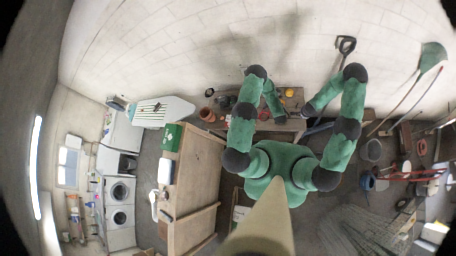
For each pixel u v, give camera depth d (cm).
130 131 242.4
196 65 101.2
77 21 36.0
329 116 160.4
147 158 253.2
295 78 101.2
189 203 120.6
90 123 191.0
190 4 50.3
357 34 45.2
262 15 54.6
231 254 5.9
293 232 134.2
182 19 59.5
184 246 102.5
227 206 175.1
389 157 109.1
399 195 80.8
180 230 102.3
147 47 79.7
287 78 103.3
